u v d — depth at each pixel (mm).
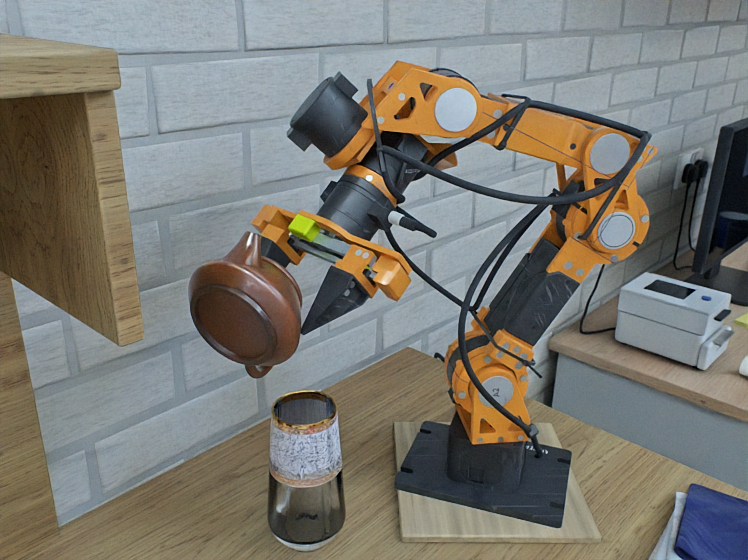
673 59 1590
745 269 1884
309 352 946
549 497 746
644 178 1650
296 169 839
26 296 640
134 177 687
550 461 803
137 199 696
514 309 700
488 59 1069
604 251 667
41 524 688
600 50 1320
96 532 715
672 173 1783
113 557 684
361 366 1042
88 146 401
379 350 1065
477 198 1147
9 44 389
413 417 915
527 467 792
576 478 805
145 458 788
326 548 698
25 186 480
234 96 746
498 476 746
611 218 653
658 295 1390
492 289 1263
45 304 655
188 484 785
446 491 751
